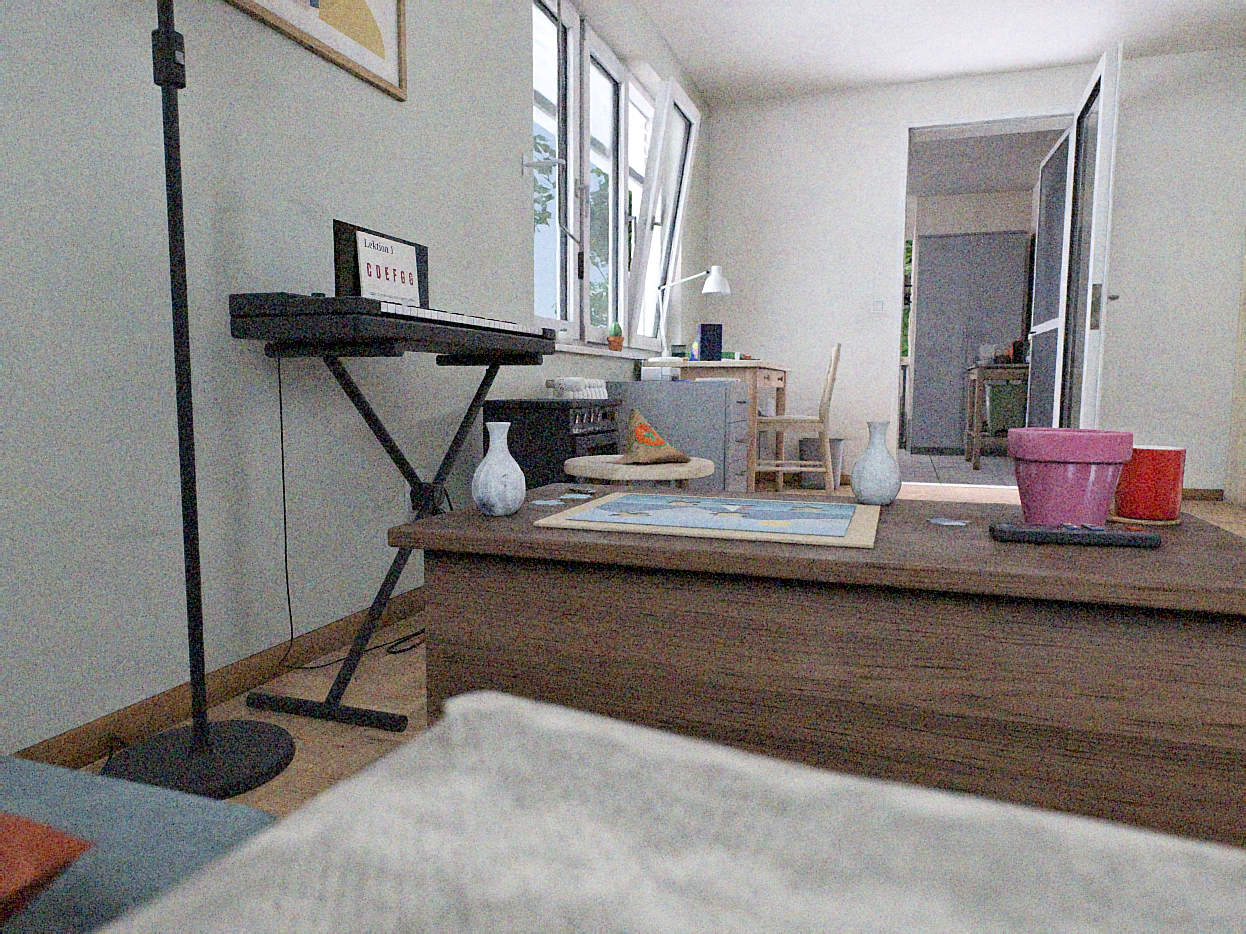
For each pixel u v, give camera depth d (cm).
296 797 122.5
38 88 122.2
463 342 167.6
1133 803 81.4
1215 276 445.0
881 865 14.5
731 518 107.1
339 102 186.3
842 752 90.5
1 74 117.2
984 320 728.1
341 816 16.4
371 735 144.3
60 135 125.6
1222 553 89.8
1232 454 441.6
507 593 102.4
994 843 15.2
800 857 14.8
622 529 100.8
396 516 213.5
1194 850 14.9
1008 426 612.3
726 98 512.9
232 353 159.3
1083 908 13.2
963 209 764.2
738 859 14.7
